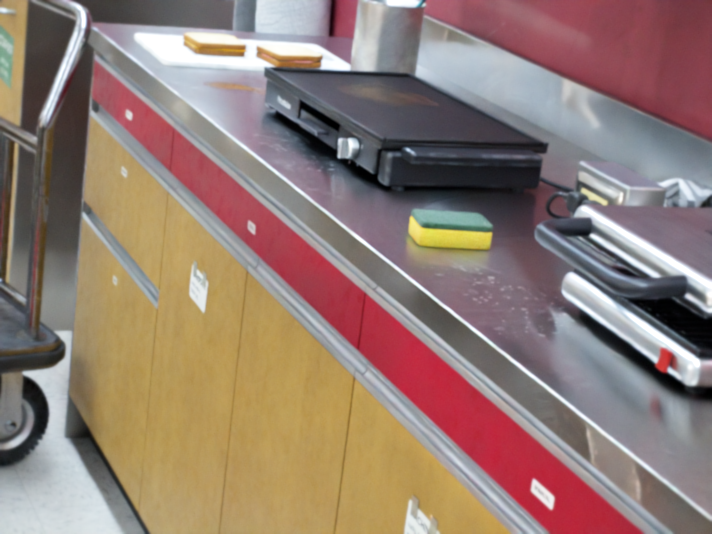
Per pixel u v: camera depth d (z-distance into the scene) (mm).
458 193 2455
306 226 2439
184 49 3257
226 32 3576
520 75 3070
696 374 1717
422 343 2037
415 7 3067
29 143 3403
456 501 1951
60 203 4309
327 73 2864
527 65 3046
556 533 1737
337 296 2286
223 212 2736
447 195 2436
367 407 2191
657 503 1525
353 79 2840
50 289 4370
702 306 1698
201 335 2841
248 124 2733
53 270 4357
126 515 3424
